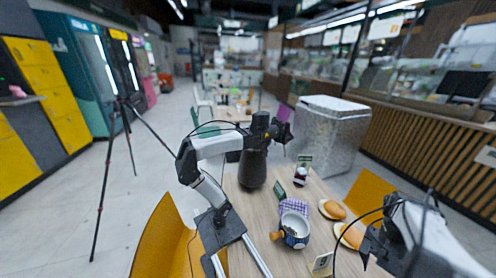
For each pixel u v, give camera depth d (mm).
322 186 1011
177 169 502
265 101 6165
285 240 662
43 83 2045
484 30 3162
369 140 2716
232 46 9425
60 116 2218
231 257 636
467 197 1774
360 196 1124
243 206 850
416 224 293
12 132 1728
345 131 1918
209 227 713
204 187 572
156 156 2543
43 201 1754
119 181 2030
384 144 2497
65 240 1407
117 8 4939
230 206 675
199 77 9908
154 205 1723
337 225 756
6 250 1350
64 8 3171
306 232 715
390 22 4565
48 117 2078
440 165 1940
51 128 2114
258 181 905
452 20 4648
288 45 13244
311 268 606
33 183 1923
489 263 1403
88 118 2705
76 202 1745
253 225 757
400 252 423
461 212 1816
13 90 1732
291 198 888
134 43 4003
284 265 620
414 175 2165
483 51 3174
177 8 9156
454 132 1823
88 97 2583
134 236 1435
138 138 3062
